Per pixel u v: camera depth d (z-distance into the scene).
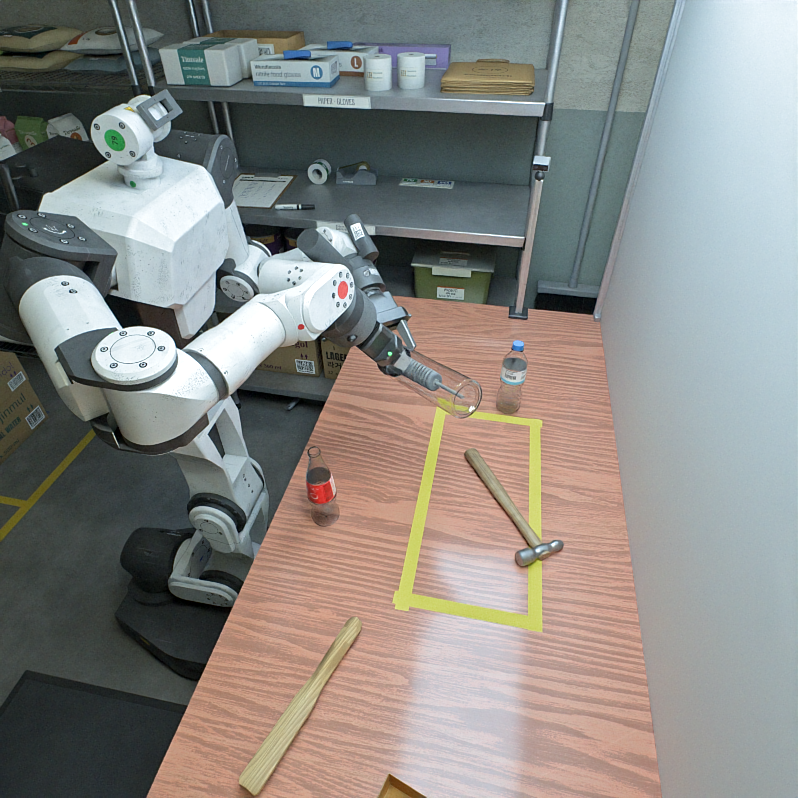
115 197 0.801
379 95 1.543
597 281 2.235
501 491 1.194
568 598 1.031
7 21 2.086
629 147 1.899
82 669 1.649
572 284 2.181
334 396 1.475
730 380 0.747
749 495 0.656
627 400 1.275
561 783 0.811
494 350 1.624
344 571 1.079
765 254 0.692
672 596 0.855
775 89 0.722
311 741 0.856
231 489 1.245
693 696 0.737
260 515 1.456
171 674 1.636
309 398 2.375
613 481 1.243
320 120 2.068
